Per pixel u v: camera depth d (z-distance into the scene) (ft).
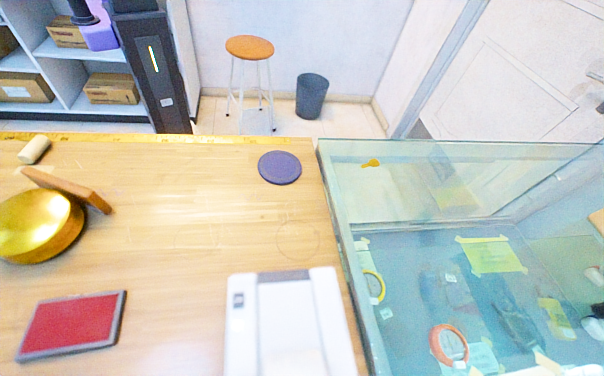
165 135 1.918
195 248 1.419
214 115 6.744
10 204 1.265
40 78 5.365
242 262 1.407
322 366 0.787
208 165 1.798
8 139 1.698
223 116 6.765
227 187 1.704
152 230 1.449
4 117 5.621
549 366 1.205
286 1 5.645
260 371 0.797
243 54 4.878
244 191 1.703
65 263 1.281
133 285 1.262
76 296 1.167
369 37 6.498
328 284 0.989
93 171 1.637
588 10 3.196
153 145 1.843
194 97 6.108
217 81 6.932
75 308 1.130
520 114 4.023
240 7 5.627
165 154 1.806
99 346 1.071
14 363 1.027
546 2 3.650
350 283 1.412
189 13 5.597
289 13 5.840
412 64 6.077
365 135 7.098
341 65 7.010
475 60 4.798
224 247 1.446
